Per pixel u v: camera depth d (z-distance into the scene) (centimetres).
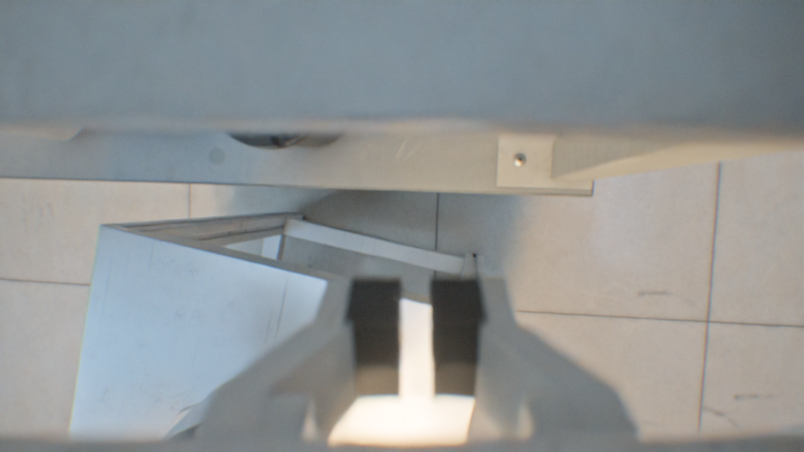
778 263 111.7
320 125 8.1
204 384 60.2
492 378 8.8
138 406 61.5
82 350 61.9
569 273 117.5
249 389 7.3
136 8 7.7
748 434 5.7
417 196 120.7
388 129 8.4
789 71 6.7
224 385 7.4
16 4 8.0
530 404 7.0
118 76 7.8
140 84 7.8
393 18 7.3
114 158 45.6
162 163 45.1
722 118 6.8
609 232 115.8
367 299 9.4
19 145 46.8
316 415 8.5
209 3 7.6
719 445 5.5
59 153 46.3
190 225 73.4
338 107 7.5
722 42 6.8
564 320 118.3
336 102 7.4
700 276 114.0
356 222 122.9
